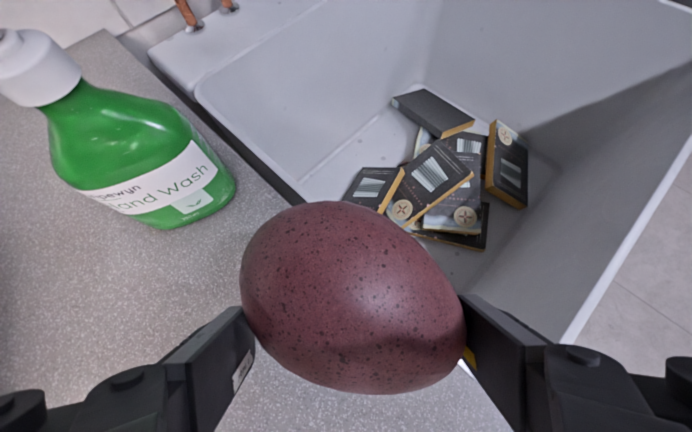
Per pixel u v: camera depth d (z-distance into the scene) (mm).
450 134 613
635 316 997
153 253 214
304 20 397
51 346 189
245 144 304
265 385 175
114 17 342
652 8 382
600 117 508
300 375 75
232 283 202
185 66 359
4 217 232
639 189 288
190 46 375
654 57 411
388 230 79
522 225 567
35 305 201
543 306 271
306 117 526
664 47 397
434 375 73
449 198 553
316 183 639
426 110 643
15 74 106
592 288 230
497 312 77
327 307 65
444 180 521
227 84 374
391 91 690
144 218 194
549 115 568
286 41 397
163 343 187
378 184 563
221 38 379
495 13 518
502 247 557
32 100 115
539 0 461
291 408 169
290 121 502
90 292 203
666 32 387
